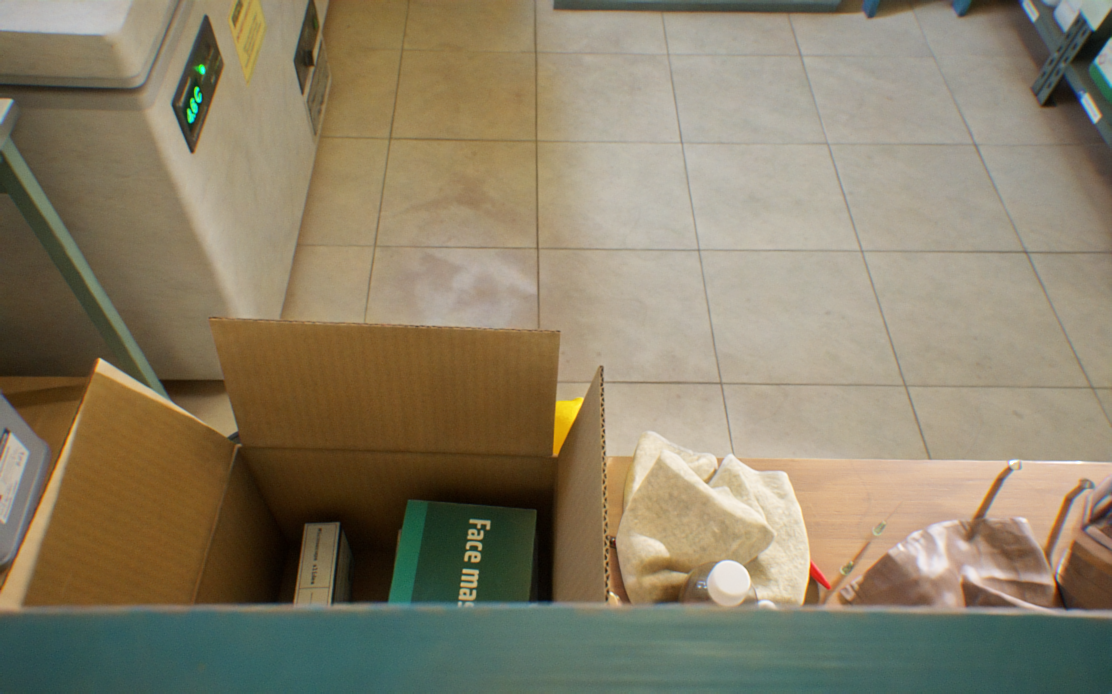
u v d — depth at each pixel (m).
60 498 0.502
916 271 2.081
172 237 1.444
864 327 1.972
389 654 0.237
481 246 2.096
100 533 0.520
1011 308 2.018
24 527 1.429
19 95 1.210
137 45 1.191
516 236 2.119
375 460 0.657
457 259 2.068
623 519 0.794
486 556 0.635
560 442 0.805
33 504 1.459
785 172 2.283
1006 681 0.238
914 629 0.245
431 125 2.363
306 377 0.597
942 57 2.604
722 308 1.996
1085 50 2.393
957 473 0.866
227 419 1.781
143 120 1.247
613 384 1.858
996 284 2.062
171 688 0.231
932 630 0.245
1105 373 1.912
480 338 0.571
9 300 1.577
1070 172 2.306
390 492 0.701
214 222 1.488
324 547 0.702
